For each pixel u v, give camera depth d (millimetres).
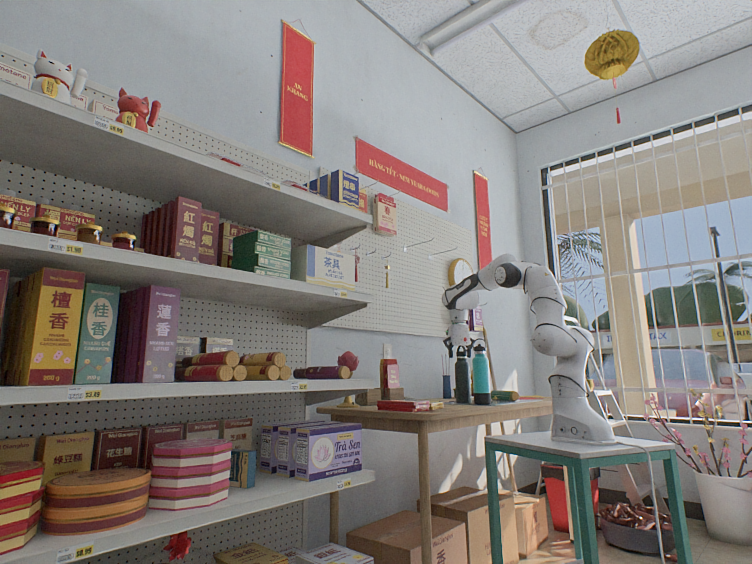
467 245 3272
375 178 2634
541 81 3507
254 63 2108
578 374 1604
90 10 1615
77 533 1050
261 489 1428
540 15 2875
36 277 1119
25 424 1274
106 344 1276
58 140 1207
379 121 2745
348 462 1653
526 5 2797
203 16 1945
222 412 1691
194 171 1386
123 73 1665
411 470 2519
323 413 1994
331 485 1529
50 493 1076
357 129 2583
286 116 2186
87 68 1579
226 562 1523
